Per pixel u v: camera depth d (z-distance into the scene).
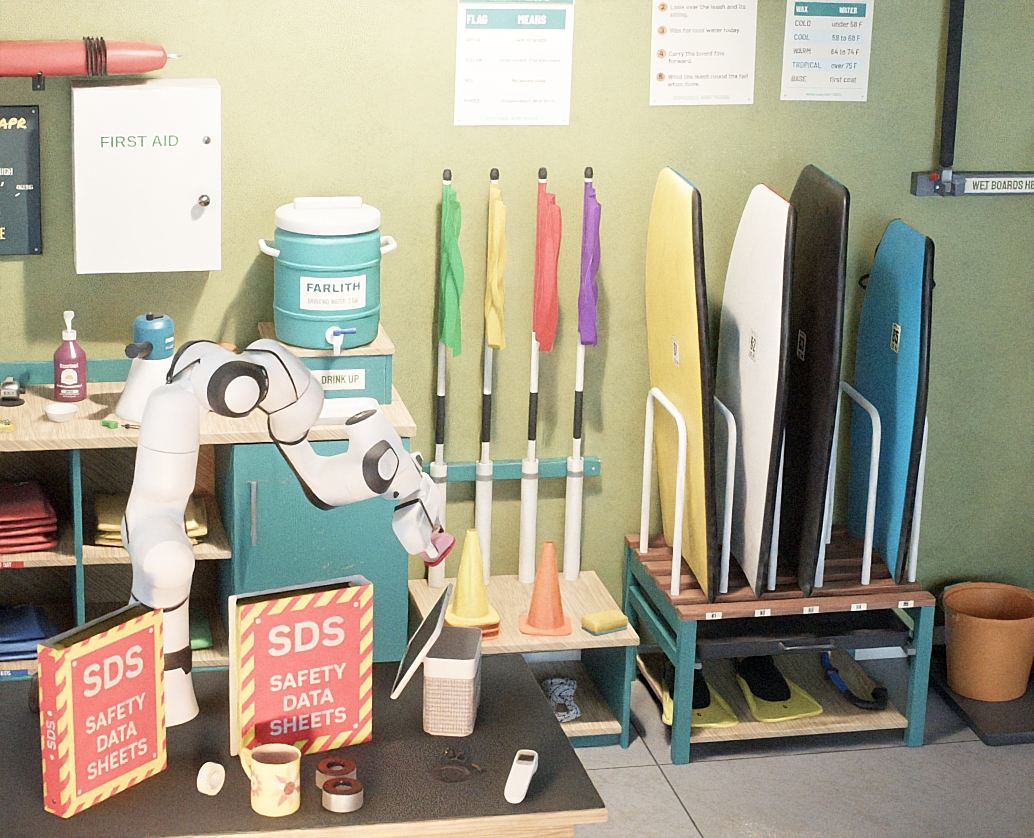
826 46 6.466
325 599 4.382
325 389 6.133
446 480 6.516
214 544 6.085
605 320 6.558
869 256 6.671
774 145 6.518
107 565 6.428
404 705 4.674
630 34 6.344
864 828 5.993
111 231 6.045
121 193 6.023
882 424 6.449
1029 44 6.593
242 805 4.243
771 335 6.119
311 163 6.260
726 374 6.479
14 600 6.399
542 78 6.324
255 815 4.208
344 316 6.067
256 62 6.153
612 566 6.772
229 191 6.234
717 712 6.452
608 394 6.621
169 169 6.032
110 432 5.895
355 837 4.199
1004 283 6.783
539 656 6.788
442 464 6.497
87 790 4.199
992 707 6.704
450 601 6.492
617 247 6.506
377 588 6.134
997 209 6.714
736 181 6.525
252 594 4.365
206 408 4.465
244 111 6.183
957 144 6.632
